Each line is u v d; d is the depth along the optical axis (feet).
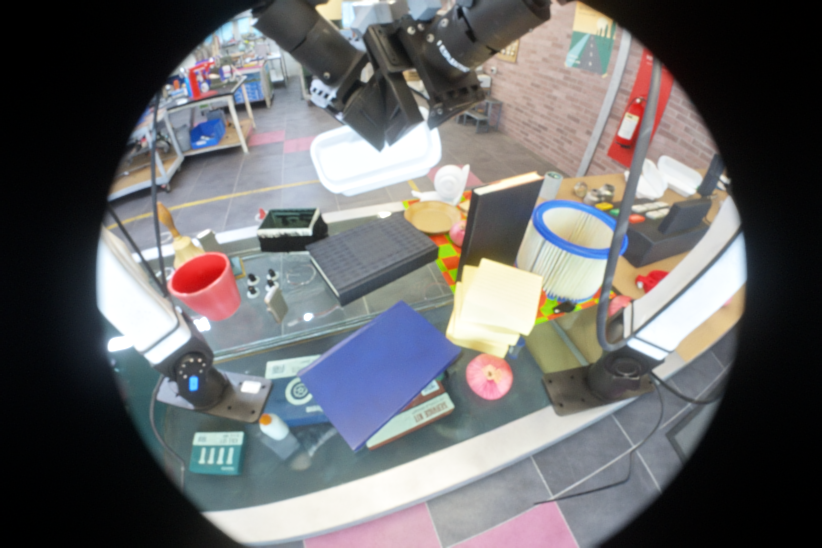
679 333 0.934
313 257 1.881
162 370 0.959
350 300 1.768
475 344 1.546
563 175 10.426
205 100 8.953
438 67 0.807
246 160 10.613
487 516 3.307
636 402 4.382
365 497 1.072
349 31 14.919
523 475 3.661
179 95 9.824
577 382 1.420
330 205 8.302
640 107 6.743
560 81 9.531
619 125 7.901
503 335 1.451
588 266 1.636
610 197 2.806
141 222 7.617
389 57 0.792
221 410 1.246
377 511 1.037
